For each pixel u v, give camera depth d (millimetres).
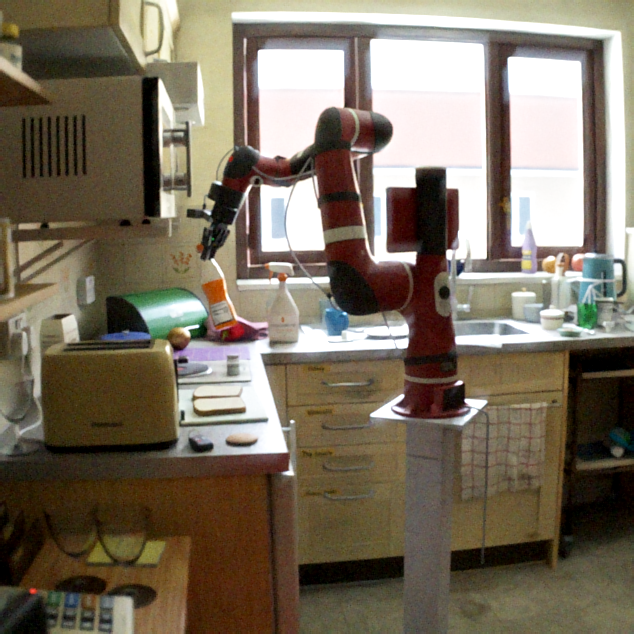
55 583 1124
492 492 2538
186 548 1274
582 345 2537
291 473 1423
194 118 2060
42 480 1318
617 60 3098
